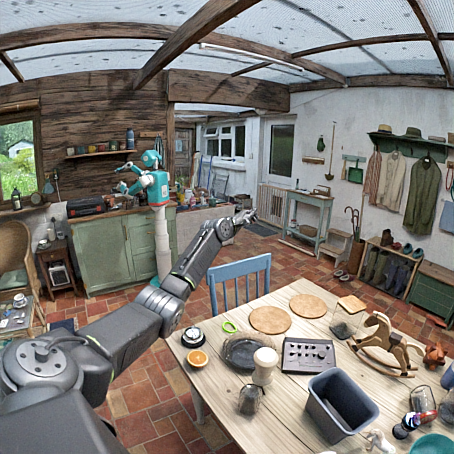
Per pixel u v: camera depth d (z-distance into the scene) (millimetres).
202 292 2454
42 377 148
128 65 1985
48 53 1182
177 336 891
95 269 2129
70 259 2311
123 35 1118
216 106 3630
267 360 598
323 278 2738
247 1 687
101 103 2069
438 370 601
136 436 972
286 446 466
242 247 3574
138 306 396
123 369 308
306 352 751
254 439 494
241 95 2932
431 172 1888
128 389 1287
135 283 2485
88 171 2232
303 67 2026
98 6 819
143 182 1835
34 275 1816
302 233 3536
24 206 1920
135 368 1469
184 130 6003
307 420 541
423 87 1764
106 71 1963
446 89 1547
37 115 1736
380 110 2307
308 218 3655
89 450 84
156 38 1255
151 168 2636
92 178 2281
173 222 2479
